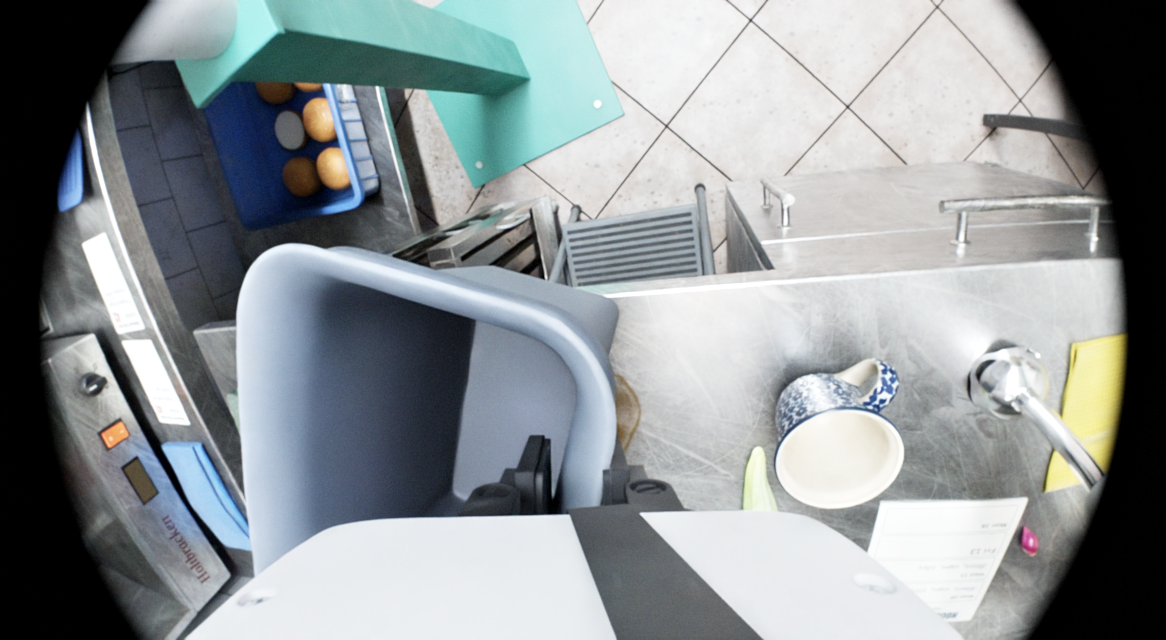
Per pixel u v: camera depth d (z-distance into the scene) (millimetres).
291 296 154
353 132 1050
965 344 350
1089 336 322
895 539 437
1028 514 398
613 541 68
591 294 247
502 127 1218
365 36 545
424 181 1335
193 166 1223
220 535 688
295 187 1137
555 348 129
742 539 72
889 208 603
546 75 1144
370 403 206
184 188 1197
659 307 392
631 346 412
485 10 1106
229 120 1091
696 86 1098
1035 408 302
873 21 958
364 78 650
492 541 73
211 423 607
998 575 434
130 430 589
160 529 612
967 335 347
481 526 81
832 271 362
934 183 724
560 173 1249
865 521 438
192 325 1214
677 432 439
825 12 974
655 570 56
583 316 188
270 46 435
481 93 1071
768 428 418
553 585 58
